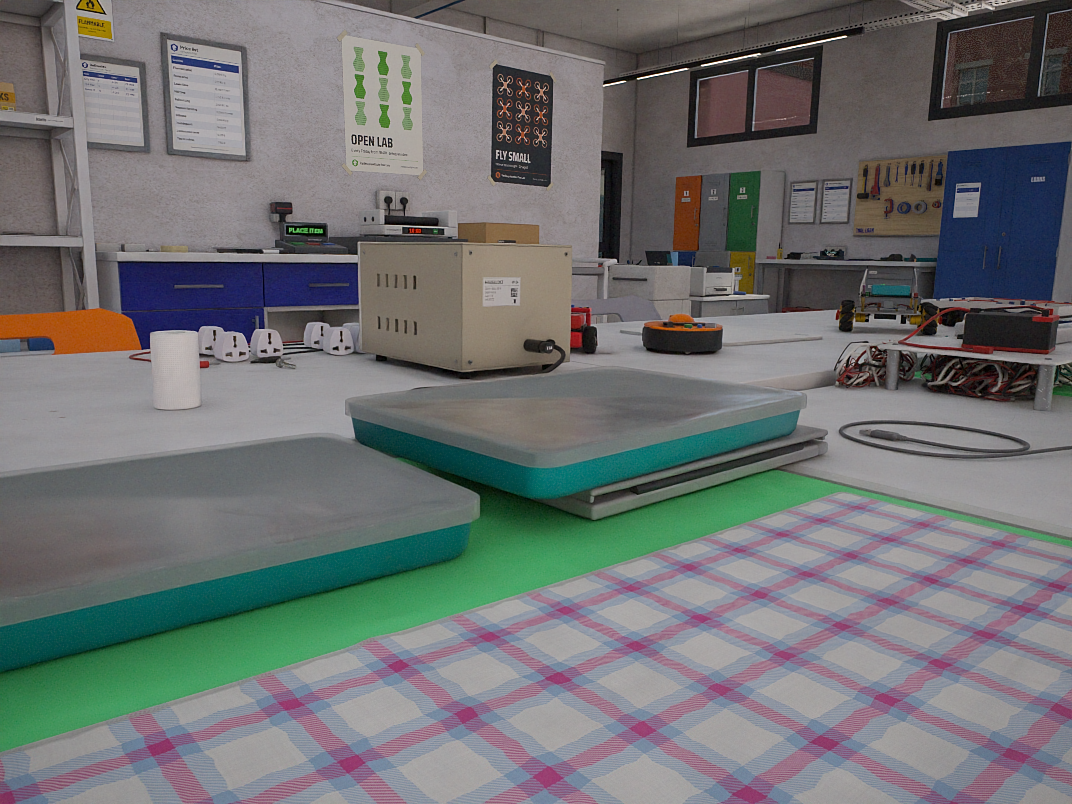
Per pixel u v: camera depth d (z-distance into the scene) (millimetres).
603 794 273
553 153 4610
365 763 288
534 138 4507
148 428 728
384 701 328
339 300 3322
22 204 3035
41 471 583
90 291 2837
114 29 3143
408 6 8149
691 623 402
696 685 344
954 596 440
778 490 638
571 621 402
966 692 342
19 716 315
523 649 373
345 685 340
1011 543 524
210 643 376
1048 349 1043
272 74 3549
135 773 281
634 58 10675
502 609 415
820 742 305
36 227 3074
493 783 279
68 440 678
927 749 302
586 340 1315
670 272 4803
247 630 389
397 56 3912
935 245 8049
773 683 347
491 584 448
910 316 1771
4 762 286
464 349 1012
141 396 883
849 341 1596
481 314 1020
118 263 2789
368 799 269
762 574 465
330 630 391
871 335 1729
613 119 10596
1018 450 773
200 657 363
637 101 10780
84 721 312
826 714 324
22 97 2987
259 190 3587
